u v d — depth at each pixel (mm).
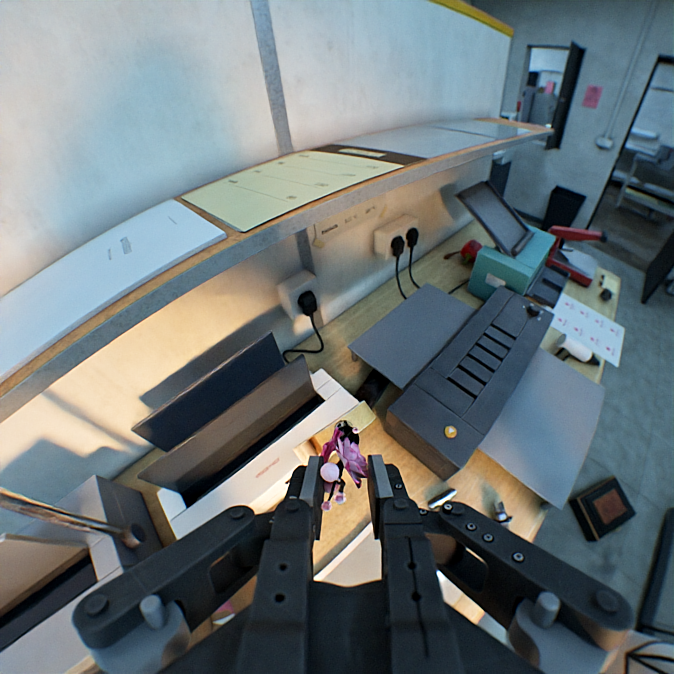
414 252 947
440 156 360
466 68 592
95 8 160
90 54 185
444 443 427
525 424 474
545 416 476
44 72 166
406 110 555
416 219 754
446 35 480
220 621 223
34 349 151
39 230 247
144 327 431
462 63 571
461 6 443
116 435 484
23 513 196
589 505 905
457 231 1109
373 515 96
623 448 1096
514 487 446
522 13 1569
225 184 344
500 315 605
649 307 1758
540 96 3577
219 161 373
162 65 241
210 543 64
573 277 821
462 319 683
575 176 2207
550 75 3841
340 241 664
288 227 243
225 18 246
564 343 603
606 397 1323
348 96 444
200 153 347
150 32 208
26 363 149
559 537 908
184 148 327
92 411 421
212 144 350
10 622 230
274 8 270
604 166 1916
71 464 426
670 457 978
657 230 2719
